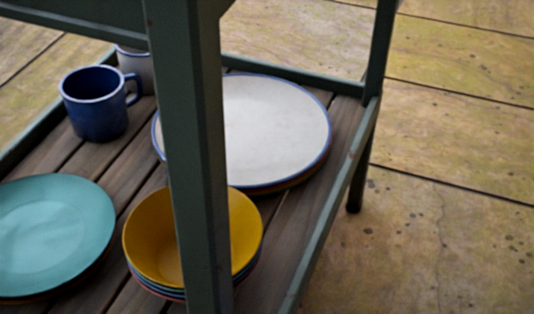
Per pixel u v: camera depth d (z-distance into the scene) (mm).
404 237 1052
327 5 1637
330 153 854
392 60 1444
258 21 1575
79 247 705
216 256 346
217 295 372
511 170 1174
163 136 289
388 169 1181
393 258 1019
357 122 904
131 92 969
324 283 982
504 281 987
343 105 934
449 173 1167
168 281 654
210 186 305
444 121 1281
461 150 1215
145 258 652
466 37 1520
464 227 1069
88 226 727
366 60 1446
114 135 866
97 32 296
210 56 260
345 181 789
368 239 1049
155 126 843
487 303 956
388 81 1384
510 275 995
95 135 853
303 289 691
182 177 305
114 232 721
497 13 1607
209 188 306
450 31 1541
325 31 1541
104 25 294
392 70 1416
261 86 924
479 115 1296
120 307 670
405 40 1510
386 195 1125
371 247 1036
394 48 1484
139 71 911
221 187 321
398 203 1110
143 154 851
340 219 1081
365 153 991
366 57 1456
